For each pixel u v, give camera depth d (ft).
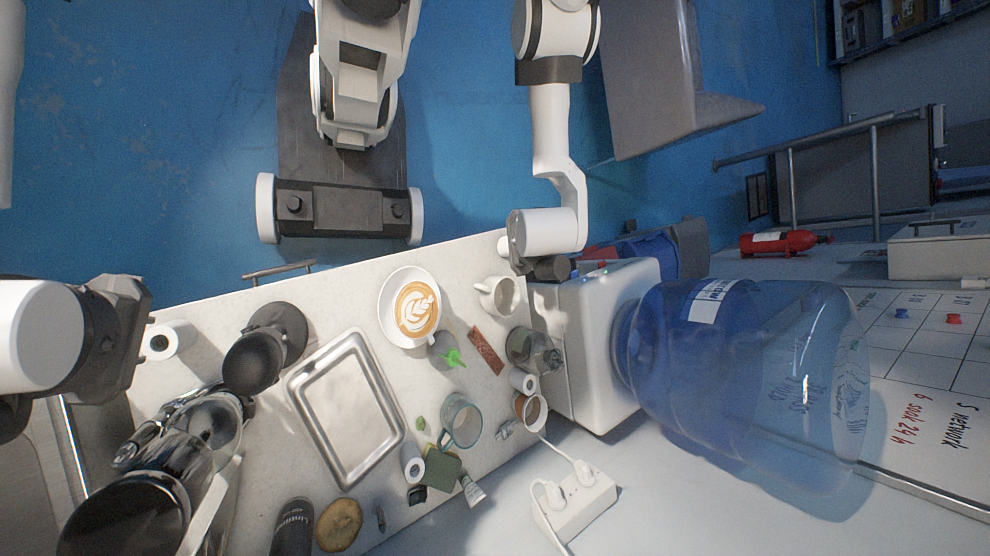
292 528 1.835
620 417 2.677
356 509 2.241
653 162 7.680
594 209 6.755
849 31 12.352
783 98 11.010
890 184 8.323
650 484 2.330
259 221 3.502
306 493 2.124
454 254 2.618
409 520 2.452
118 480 0.974
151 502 0.999
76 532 0.924
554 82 1.691
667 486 2.282
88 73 3.306
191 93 3.689
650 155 7.625
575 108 6.488
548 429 3.214
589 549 1.986
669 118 4.677
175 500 1.026
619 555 1.912
